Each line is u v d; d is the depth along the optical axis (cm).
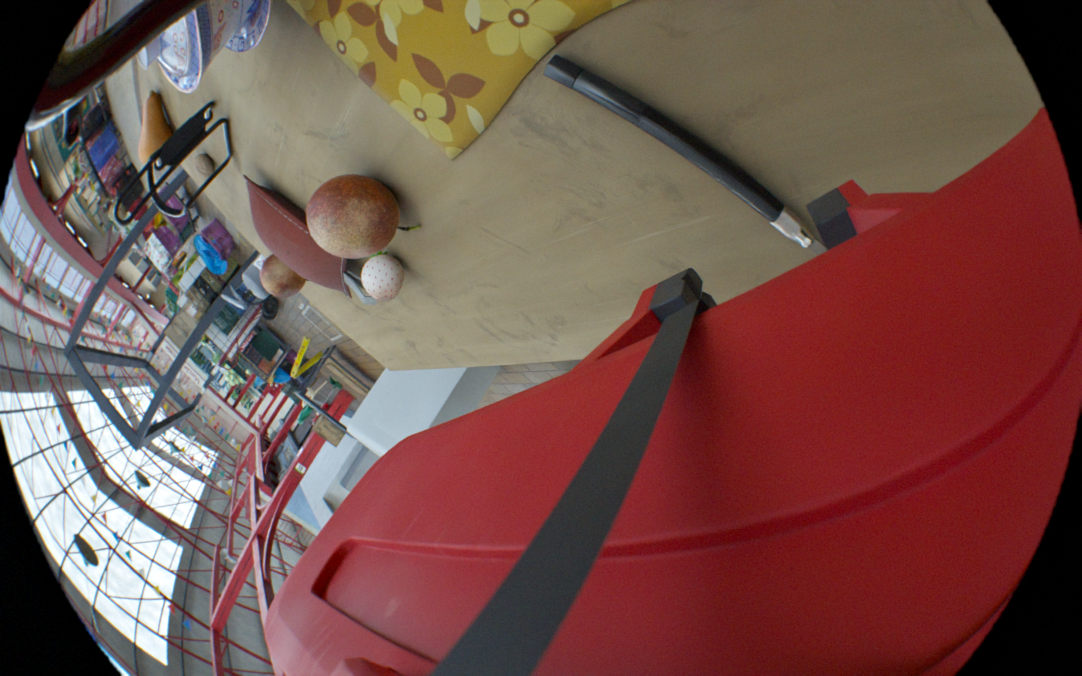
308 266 36.4
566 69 13.7
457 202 24.7
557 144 18.0
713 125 13.6
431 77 17.5
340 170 27.7
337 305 54.6
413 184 25.2
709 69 11.9
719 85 12.2
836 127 10.8
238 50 16.0
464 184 23.1
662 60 12.6
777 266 17.0
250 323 496.6
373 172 26.1
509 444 6.4
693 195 16.6
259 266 193.7
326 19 16.3
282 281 44.3
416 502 6.7
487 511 5.1
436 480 7.0
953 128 7.2
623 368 6.0
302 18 16.7
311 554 7.5
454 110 18.7
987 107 5.1
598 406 5.5
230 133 31.3
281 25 17.6
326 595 6.0
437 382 211.5
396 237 31.6
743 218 16.2
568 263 24.4
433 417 202.1
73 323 978.2
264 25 13.9
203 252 392.4
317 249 35.2
